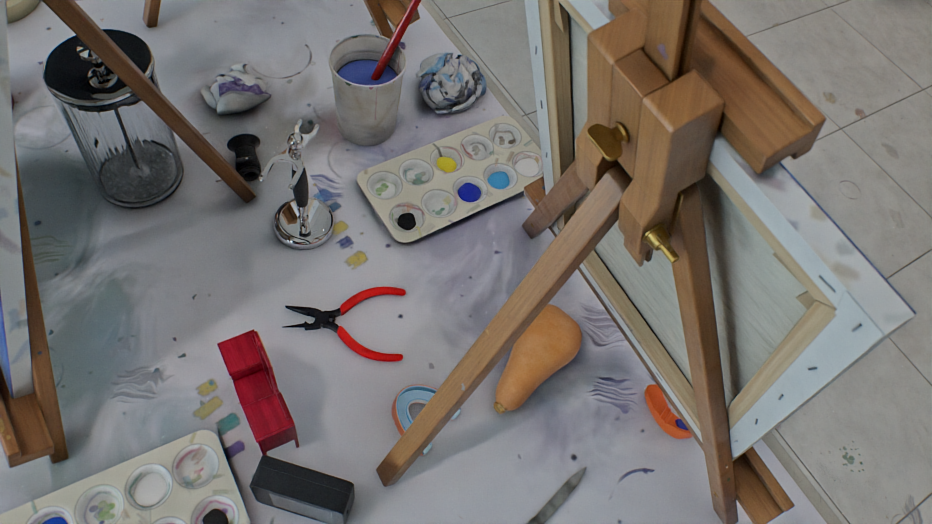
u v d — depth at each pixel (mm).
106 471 634
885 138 2146
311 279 785
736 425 543
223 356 651
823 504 716
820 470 1527
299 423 696
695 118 312
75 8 528
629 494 698
